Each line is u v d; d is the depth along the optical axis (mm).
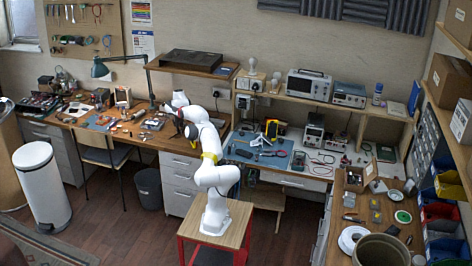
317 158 2449
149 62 2659
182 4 2574
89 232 2709
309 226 2878
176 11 2618
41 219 2596
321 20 2340
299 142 2615
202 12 2564
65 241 2599
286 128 2685
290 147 2552
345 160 2415
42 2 2916
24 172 2327
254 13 2457
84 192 3118
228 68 2551
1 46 3375
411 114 2265
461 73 1306
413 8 2051
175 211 2839
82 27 2908
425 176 1531
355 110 2328
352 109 2331
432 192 1493
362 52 2365
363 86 2419
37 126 2857
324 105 2380
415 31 2125
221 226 2020
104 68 2470
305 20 2375
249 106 2520
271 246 2690
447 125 1257
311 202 3131
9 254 1498
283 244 2709
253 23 2498
